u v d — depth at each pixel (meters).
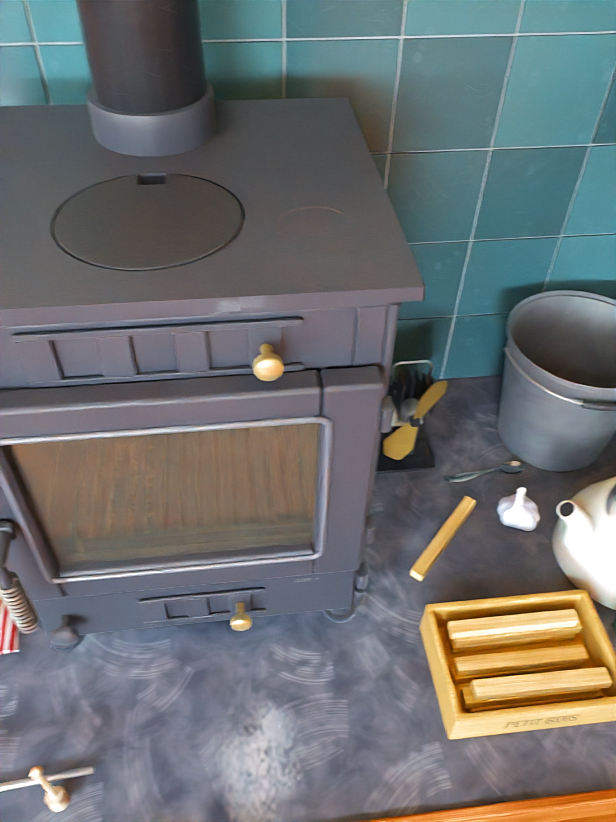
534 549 1.036
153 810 0.781
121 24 0.595
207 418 0.576
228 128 0.720
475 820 0.773
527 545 1.041
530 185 1.028
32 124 0.717
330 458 0.627
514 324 1.109
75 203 0.603
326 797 0.794
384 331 0.571
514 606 0.919
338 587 0.824
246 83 0.878
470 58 0.888
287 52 0.857
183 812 0.780
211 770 0.812
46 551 0.686
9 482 0.602
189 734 0.840
